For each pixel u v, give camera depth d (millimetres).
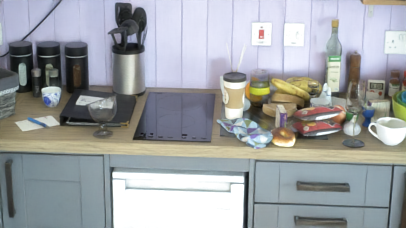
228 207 2735
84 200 2763
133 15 3147
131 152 2675
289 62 3183
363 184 2678
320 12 3116
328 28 3132
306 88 3027
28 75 3164
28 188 2771
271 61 3186
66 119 2872
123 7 3139
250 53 3182
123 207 2761
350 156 2628
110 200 2758
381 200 2690
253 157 2652
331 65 3078
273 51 3173
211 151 2655
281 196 2710
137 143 2666
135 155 2706
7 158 2736
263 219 2739
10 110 2907
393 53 3135
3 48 3244
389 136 2632
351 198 2695
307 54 3168
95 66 3241
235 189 2714
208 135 2729
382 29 3119
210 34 3171
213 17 3150
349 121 2793
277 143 2650
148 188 2767
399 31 3109
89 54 3228
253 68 3199
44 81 3155
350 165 2661
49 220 2802
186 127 2801
